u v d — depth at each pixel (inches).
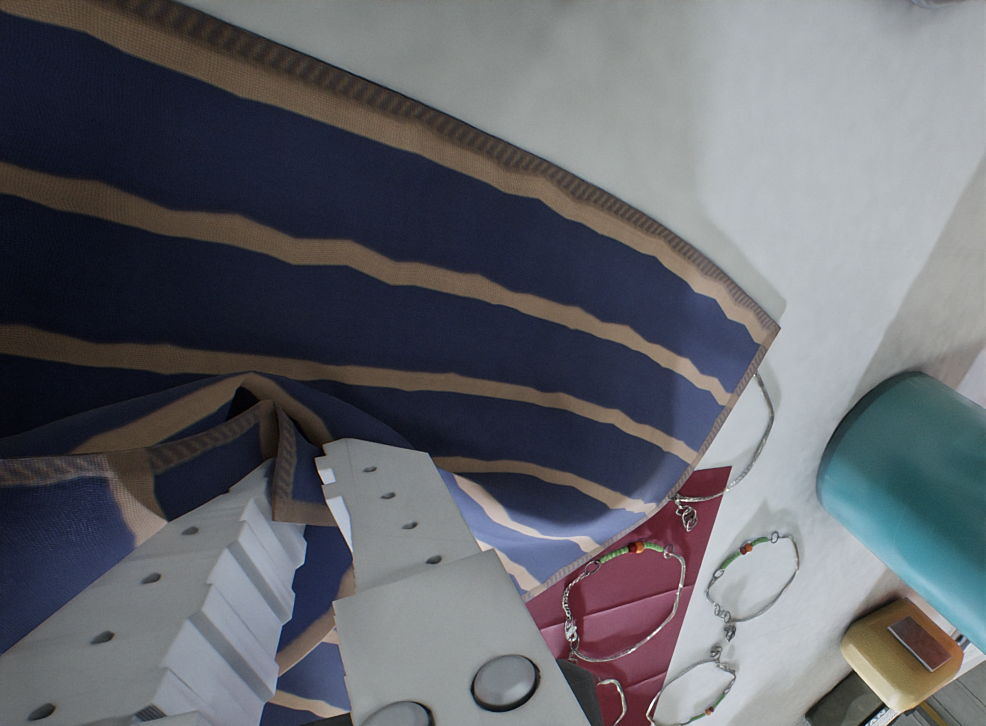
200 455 3.07
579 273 4.66
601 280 4.82
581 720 2.06
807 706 17.51
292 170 3.31
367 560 2.99
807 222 5.85
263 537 3.44
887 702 13.97
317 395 3.69
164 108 2.89
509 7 3.47
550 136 4.02
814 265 6.28
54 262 2.96
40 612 2.83
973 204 7.25
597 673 8.90
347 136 3.36
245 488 3.44
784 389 7.30
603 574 7.44
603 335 5.11
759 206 5.39
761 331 6.35
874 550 8.73
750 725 15.28
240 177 3.20
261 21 2.93
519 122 3.86
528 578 6.59
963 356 9.58
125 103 2.81
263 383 3.43
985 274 8.42
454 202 3.88
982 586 7.04
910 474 7.72
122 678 2.35
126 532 2.96
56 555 2.75
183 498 3.13
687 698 11.63
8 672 2.32
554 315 4.70
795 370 7.20
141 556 2.91
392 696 2.03
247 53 2.94
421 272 3.98
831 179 5.69
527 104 3.82
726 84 4.51
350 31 3.14
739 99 4.65
